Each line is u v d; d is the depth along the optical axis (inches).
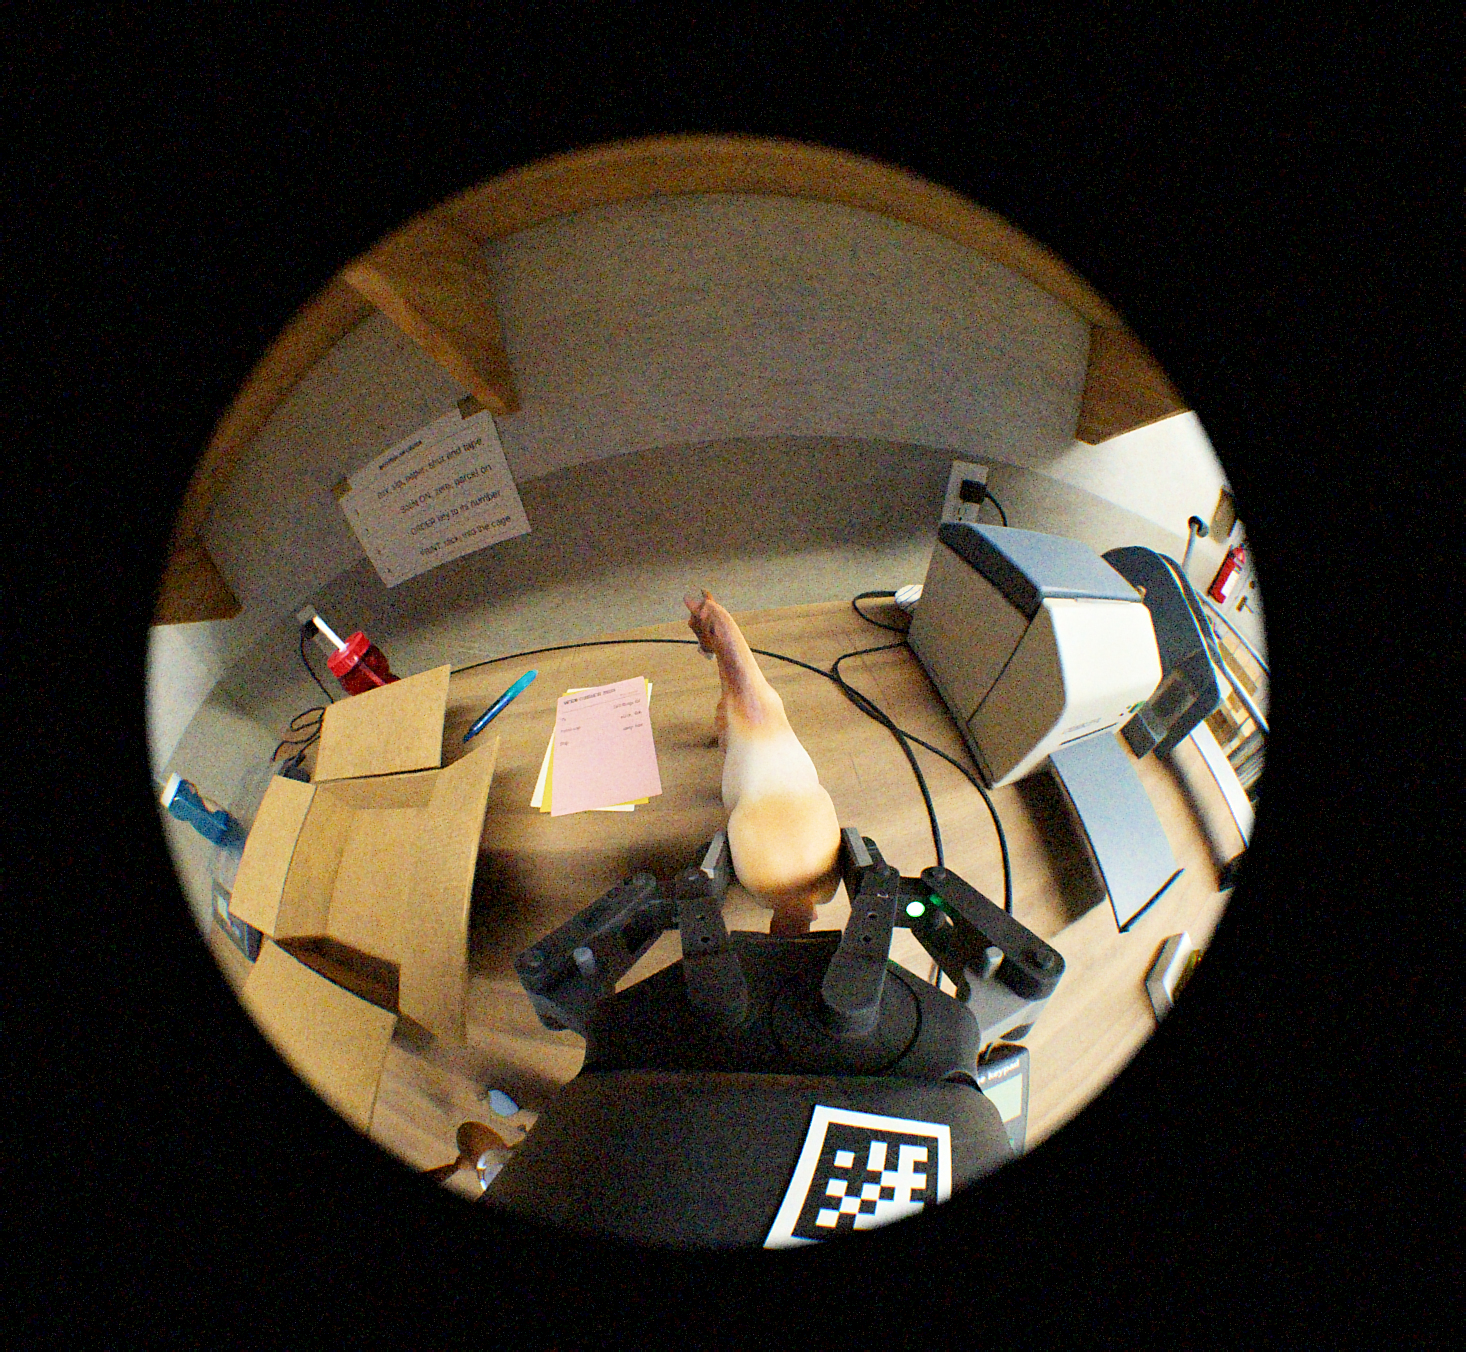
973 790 9.11
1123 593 5.57
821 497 13.44
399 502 10.23
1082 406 6.89
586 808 10.50
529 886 8.74
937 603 11.15
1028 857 7.03
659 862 9.18
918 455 11.58
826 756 10.99
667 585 16.44
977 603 8.77
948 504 13.23
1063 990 3.73
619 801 10.60
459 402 8.07
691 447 11.48
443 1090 3.43
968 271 3.97
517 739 12.96
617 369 8.69
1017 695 7.40
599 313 6.82
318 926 5.89
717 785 10.77
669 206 3.52
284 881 5.20
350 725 9.41
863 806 9.57
